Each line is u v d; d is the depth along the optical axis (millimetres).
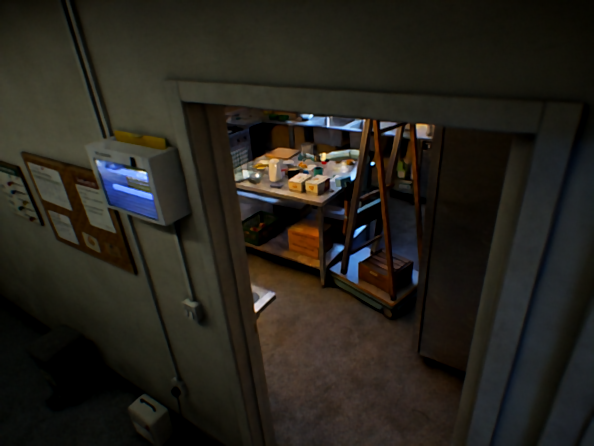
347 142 5480
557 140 713
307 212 4494
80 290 2441
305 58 929
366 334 3117
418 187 3130
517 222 818
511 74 720
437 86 798
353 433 2395
